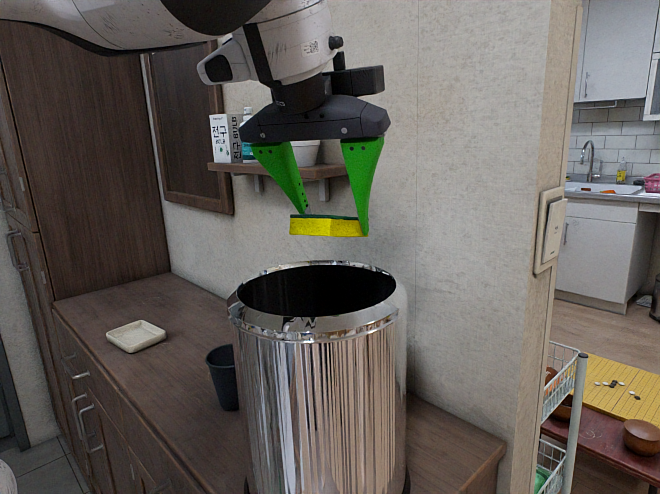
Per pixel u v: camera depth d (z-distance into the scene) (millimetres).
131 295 1407
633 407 1675
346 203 862
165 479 770
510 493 723
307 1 345
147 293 1418
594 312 3089
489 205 640
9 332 1861
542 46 543
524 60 562
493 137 614
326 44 372
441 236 713
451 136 662
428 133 690
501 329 668
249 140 462
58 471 1841
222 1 271
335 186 876
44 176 1315
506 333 663
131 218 1508
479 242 665
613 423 1619
